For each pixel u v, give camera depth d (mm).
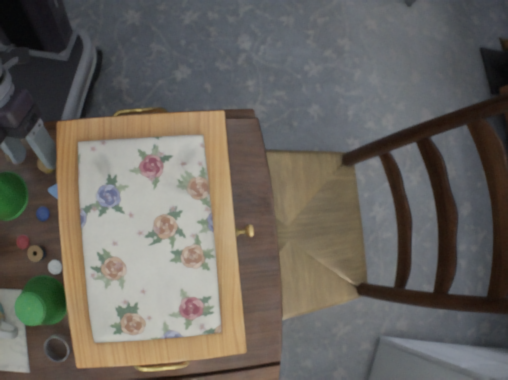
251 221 713
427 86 1703
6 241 623
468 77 1771
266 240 715
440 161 758
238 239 705
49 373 612
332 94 1594
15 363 598
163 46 1477
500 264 630
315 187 1050
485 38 1841
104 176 509
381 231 1571
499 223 639
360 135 1598
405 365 1297
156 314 499
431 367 1159
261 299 702
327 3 1646
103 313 486
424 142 783
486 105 615
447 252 757
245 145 726
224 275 544
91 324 486
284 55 1571
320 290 1019
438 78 1724
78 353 493
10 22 938
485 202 1706
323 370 1463
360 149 978
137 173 516
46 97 1132
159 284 507
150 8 1484
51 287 596
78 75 1160
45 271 633
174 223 520
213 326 518
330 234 1042
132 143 521
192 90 1481
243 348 538
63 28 1050
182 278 513
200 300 514
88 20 1429
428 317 1579
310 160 1050
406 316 1557
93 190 502
